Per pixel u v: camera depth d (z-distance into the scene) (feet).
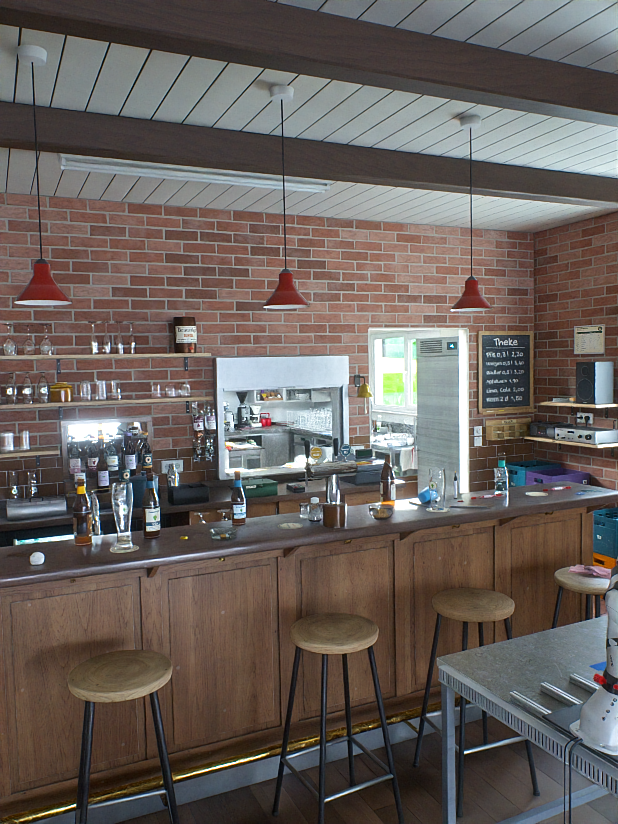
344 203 16.088
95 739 8.836
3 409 14.663
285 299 9.261
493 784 9.623
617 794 5.151
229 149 10.880
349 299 17.931
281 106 9.360
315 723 10.122
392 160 12.100
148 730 9.096
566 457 19.594
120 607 8.878
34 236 14.736
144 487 14.349
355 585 10.301
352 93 9.554
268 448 31.501
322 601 10.086
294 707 9.966
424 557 10.788
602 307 18.205
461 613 9.095
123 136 10.207
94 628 8.757
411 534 10.322
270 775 9.851
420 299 18.830
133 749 9.046
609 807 9.078
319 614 9.149
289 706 8.884
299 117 10.425
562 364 19.566
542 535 11.767
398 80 7.829
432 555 10.849
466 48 8.053
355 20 7.447
